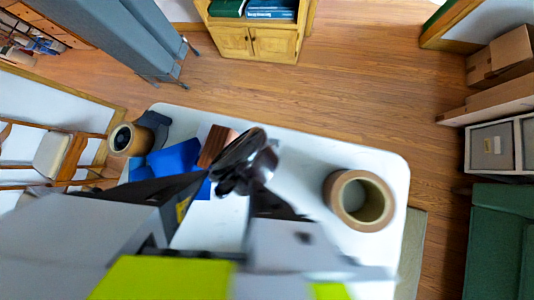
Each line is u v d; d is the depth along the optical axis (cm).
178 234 27.4
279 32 87.2
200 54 134.1
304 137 27.0
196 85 126.9
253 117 110.3
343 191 24.0
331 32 114.2
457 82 89.9
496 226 56.0
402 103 93.5
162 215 5.2
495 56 73.4
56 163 75.4
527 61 61.3
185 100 125.5
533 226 45.4
